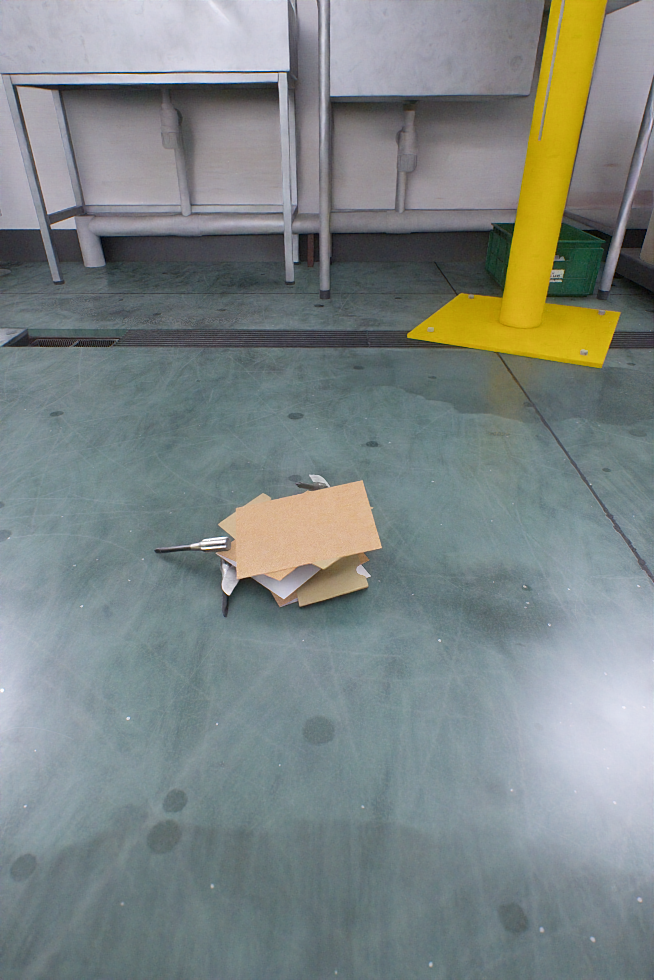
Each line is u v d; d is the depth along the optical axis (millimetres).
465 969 400
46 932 420
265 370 1372
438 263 2404
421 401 1216
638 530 829
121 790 509
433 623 677
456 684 603
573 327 1606
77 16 1682
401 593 720
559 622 677
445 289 2029
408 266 2356
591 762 529
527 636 659
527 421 1132
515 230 1511
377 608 698
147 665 626
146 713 575
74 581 742
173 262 2446
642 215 2223
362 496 756
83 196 2294
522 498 901
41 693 596
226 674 616
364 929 420
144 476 962
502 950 409
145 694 595
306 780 516
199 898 438
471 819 486
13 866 457
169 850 467
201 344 1537
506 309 1605
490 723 564
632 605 701
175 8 1667
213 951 410
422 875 450
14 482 948
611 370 1362
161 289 2048
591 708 578
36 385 1300
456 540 811
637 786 510
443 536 819
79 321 1720
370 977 397
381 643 651
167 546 803
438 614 689
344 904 434
